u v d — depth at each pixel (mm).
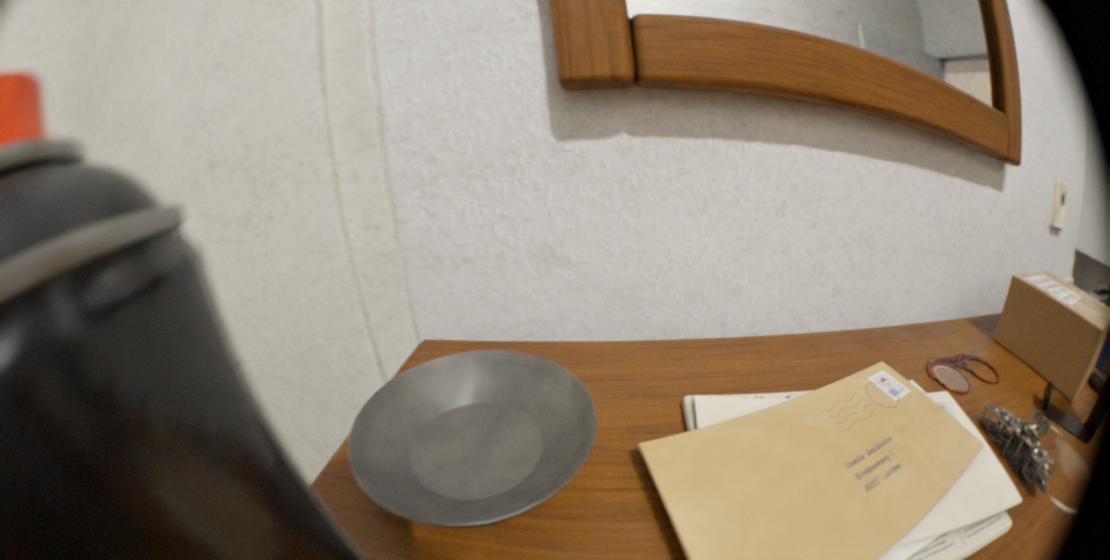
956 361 145
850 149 198
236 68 237
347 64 237
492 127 256
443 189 283
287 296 329
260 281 330
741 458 138
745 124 217
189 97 256
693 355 253
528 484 153
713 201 246
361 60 234
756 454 138
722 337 288
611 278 287
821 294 252
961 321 189
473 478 166
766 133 215
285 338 355
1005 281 163
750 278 263
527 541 132
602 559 119
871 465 104
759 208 239
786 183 226
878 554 64
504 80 240
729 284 269
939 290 210
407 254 312
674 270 274
